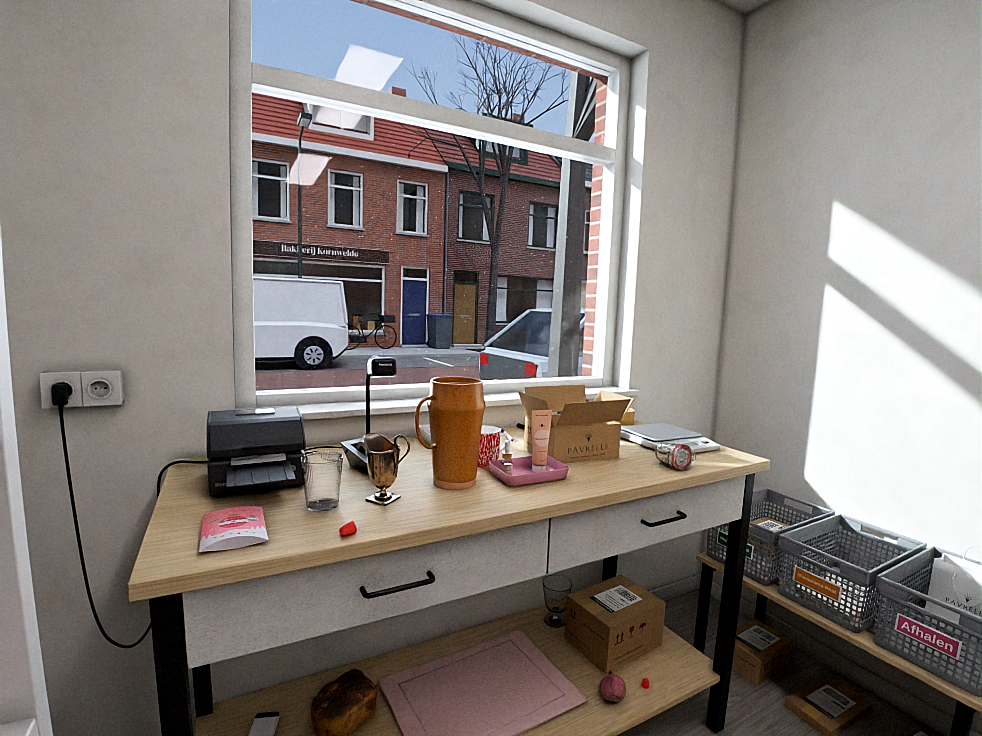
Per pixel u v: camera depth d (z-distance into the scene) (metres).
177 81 1.135
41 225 1.049
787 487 1.940
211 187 1.198
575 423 1.292
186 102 1.150
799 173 1.860
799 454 1.895
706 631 1.805
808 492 1.866
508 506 1.003
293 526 0.875
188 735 0.759
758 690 1.674
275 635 0.808
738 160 2.087
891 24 1.563
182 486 1.037
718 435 2.219
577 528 1.101
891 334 1.609
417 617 1.623
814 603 1.446
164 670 0.732
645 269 1.921
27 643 0.434
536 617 1.750
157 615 0.719
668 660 1.542
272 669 1.412
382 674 1.445
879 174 1.621
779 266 1.946
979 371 1.406
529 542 1.040
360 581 0.869
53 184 1.050
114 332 1.138
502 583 1.020
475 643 1.600
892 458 1.614
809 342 1.851
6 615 0.424
